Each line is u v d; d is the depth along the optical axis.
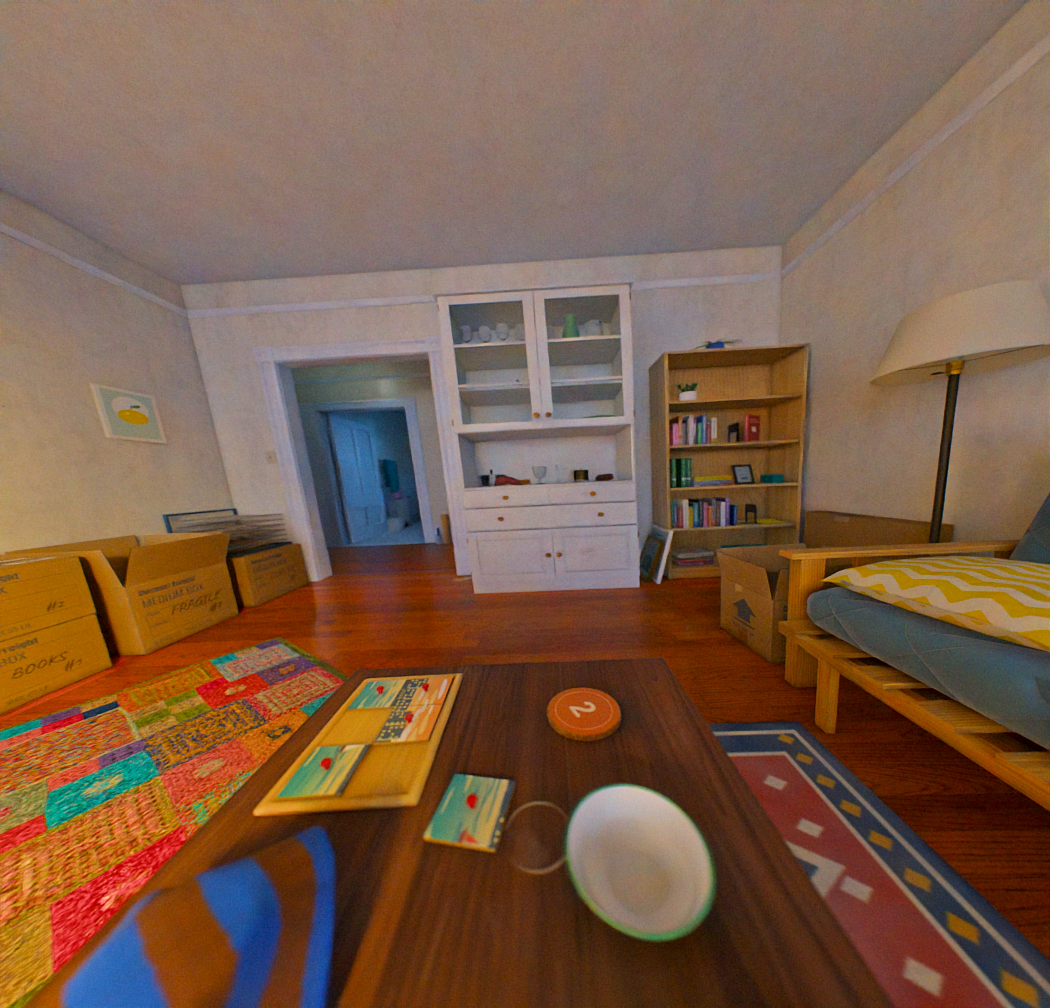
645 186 1.649
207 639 1.610
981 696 0.567
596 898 0.250
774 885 0.266
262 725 0.990
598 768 0.382
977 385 1.242
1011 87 1.096
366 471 4.695
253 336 2.286
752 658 1.221
